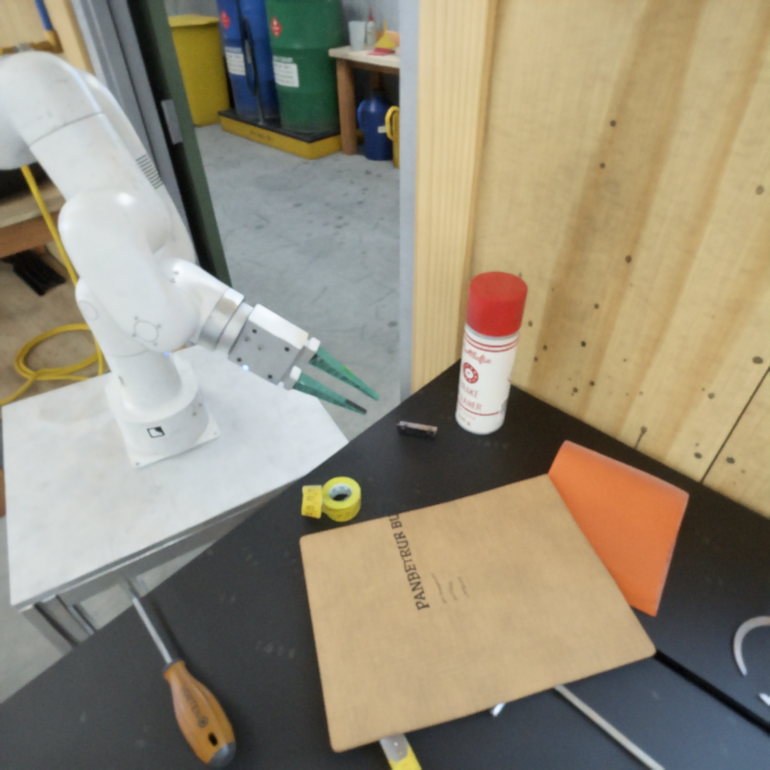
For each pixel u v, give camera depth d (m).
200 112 4.906
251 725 0.444
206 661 0.483
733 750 0.426
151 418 0.732
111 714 0.452
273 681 0.470
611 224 0.563
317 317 2.547
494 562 0.547
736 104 0.440
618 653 0.474
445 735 0.437
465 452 0.670
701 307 0.541
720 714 0.446
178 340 0.561
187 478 0.747
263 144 4.579
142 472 0.756
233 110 4.830
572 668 0.465
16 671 1.347
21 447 0.796
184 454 0.781
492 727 0.441
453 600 0.515
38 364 1.848
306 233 3.243
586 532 0.573
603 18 0.475
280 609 0.519
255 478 0.745
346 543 0.568
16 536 0.679
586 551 0.549
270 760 0.425
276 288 2.756
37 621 0.645
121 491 0.731
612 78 0.494
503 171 0.621
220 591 0.534
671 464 0.660
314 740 0.435
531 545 0.558
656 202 0.521
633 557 0.551
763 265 0.484
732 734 0.435
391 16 3.890
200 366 0.937
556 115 0.546
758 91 0.426
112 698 0.461
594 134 0.530
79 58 1.208
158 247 0.572
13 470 0.762
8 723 0.448
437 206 0.692
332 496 0.617
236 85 4.515
